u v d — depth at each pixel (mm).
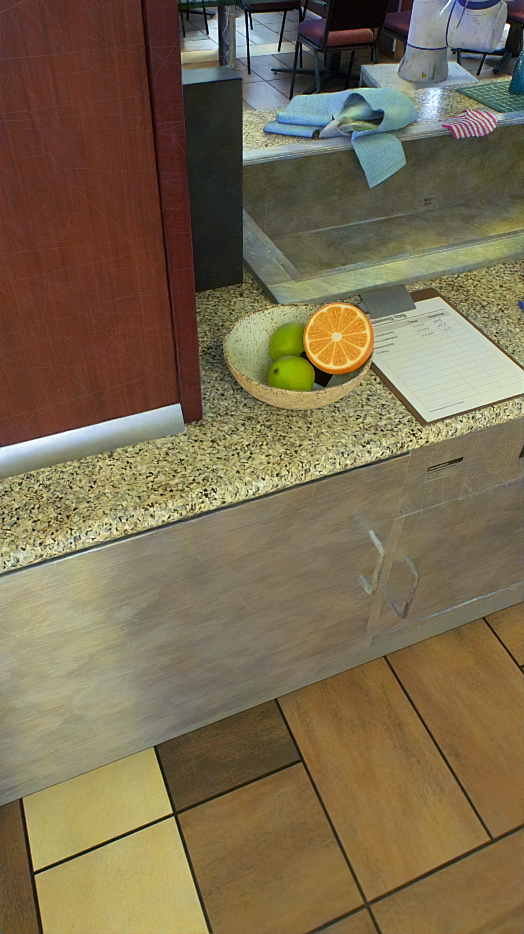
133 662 1099
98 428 909
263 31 5880
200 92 978
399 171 1756
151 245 762
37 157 653
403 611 1335
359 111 1814
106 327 813
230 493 886
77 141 657
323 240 1748
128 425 922
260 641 1222
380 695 1624
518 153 1864
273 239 1746
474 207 1894
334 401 934
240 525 953
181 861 1370
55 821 1420
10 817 1424
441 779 1489
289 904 1320
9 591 858
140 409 922
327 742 1543
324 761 1513
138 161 692
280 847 1391
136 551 902
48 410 864
